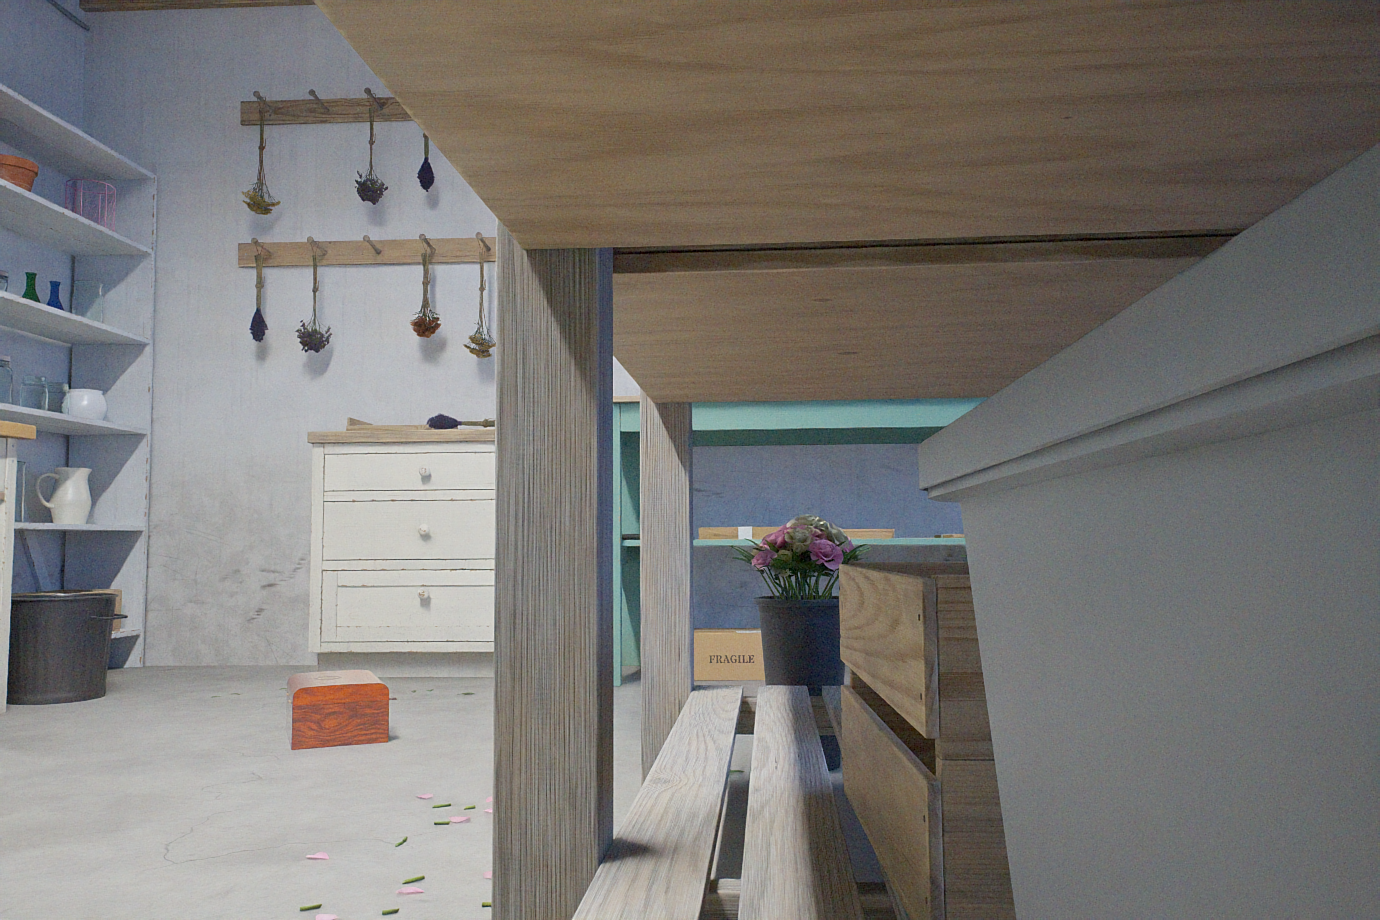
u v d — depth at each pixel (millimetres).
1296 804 186
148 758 2289
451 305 4075
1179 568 227
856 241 1001
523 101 617
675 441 1939
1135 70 584
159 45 4237
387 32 534
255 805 1862
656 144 684
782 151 697
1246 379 159
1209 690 218
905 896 764
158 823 1753
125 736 2557
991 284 1064
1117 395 205
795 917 761
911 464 3903
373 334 4090
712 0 504
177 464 4111
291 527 4060
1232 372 154
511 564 908
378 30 532
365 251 4094
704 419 3378
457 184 4107
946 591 691
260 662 4032
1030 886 411
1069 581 312
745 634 3472
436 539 3573
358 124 4154
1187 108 637
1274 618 187
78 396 3885
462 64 569
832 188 771
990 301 1140
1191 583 222
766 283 1052
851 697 1053
